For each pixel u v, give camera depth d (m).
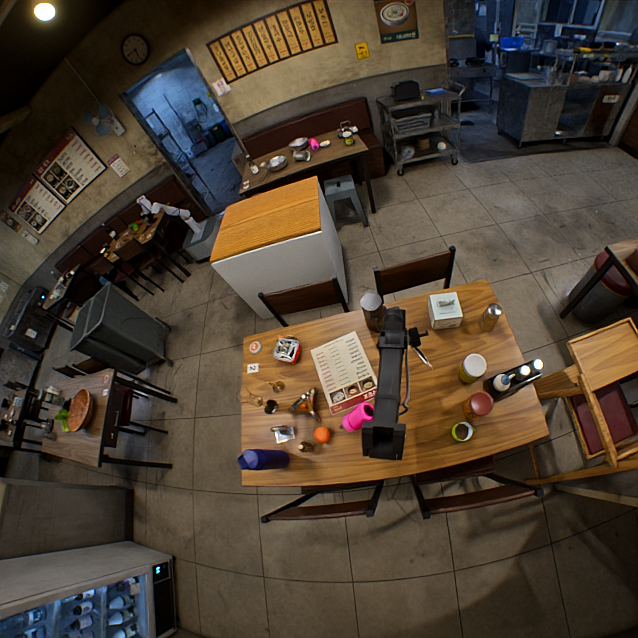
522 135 2.164
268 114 2.312
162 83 4.311
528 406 0.696
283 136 2.490
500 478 0.727
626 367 0.572
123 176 2.561
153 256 2.442
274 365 1.109
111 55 1.380
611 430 0.611
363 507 0.650
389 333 0.603
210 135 5.587
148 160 2.483
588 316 1.221
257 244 1.474
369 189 2.194
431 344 0.937
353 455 0.826
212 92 1.993
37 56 0.930
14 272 3.308
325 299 1.193
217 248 1.602
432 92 1.943
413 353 0.944
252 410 1.031
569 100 1.859
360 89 2.134
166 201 2.955
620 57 1.195
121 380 1.543
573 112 1.780
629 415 0.597
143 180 2.689
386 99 2.125
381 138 2.653
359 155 1.902
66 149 1.979
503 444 0.672
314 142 2.029
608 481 0.628
